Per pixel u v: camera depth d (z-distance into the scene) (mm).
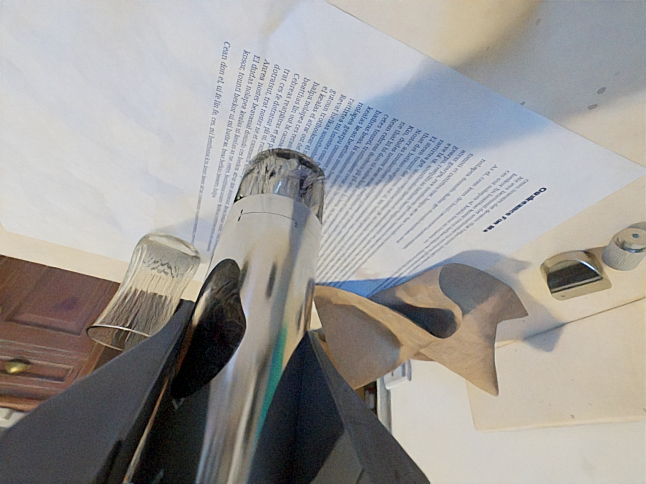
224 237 164
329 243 276
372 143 194
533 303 323
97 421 70
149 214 268
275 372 121
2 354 1376
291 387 125
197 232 281
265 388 116
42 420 67
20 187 256
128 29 157
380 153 199
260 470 102
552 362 348
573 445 327
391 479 85
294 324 138
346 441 95
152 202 256
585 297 305
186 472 96
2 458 58
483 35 145
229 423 105
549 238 246
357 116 181
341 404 106
